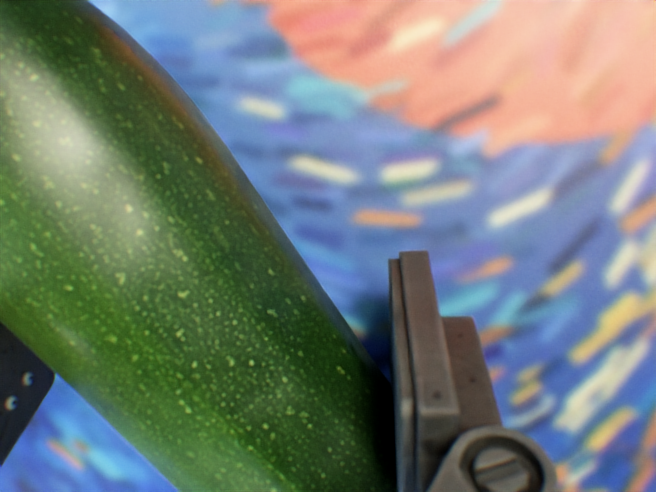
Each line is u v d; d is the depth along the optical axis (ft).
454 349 0.291
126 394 0.288
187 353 0.280
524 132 0.393
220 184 0.303
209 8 0.409
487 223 0.404
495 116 0.394
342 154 0.410
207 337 0.283
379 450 0.318
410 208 0.409
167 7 0.412
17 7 0.269
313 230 0.420
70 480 0.472
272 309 0.302
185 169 0.290
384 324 0.423
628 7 0.375
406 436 0.239
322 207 0.417
